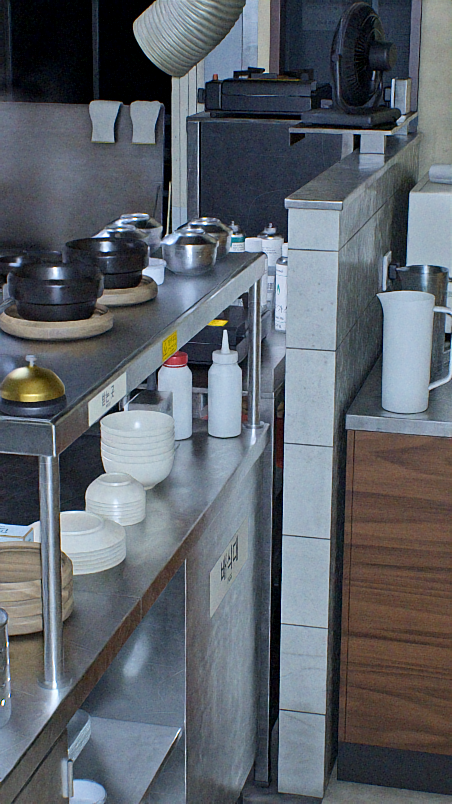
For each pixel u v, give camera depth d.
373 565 3.131
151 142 4.777
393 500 3.081
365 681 3.207
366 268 3.288
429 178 3.869
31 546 2.139
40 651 1.973
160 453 2.554
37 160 4.905
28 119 4.889
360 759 3.267
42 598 1.853
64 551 2.218
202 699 2.626
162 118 4.782
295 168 3.855
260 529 3.022
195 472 2.686
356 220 3.092
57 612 1.852
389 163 3.476
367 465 3.075
